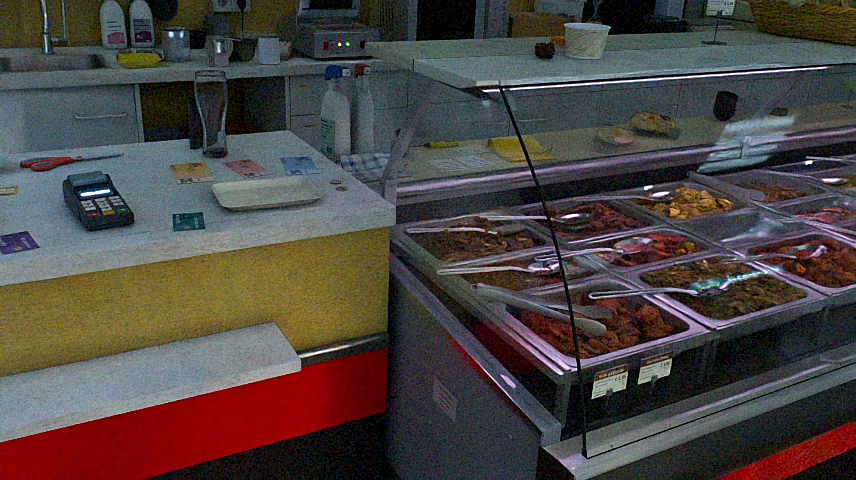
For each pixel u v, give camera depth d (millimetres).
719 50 1681
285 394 1554
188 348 1379
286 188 1561
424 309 1498
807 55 1664
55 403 1207
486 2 3250
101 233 1310
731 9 1768
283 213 1441
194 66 2840
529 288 1573
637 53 1582
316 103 3084
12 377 1269
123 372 1297
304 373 1558
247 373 1316
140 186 1547
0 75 2535
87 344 1323
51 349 1296
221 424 1505
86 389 1246
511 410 1266
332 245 1490
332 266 1507
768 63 1533
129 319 1344
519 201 2063
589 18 4265
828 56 1663
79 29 3145
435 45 1569
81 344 1318
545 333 1434
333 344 1559
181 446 1479
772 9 1995
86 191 1382
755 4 2026
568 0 4212
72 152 1749
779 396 1365
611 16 4156
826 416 1372
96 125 2712
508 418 1278
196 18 3351
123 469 1436
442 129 3418
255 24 3483
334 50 3073
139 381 1274
